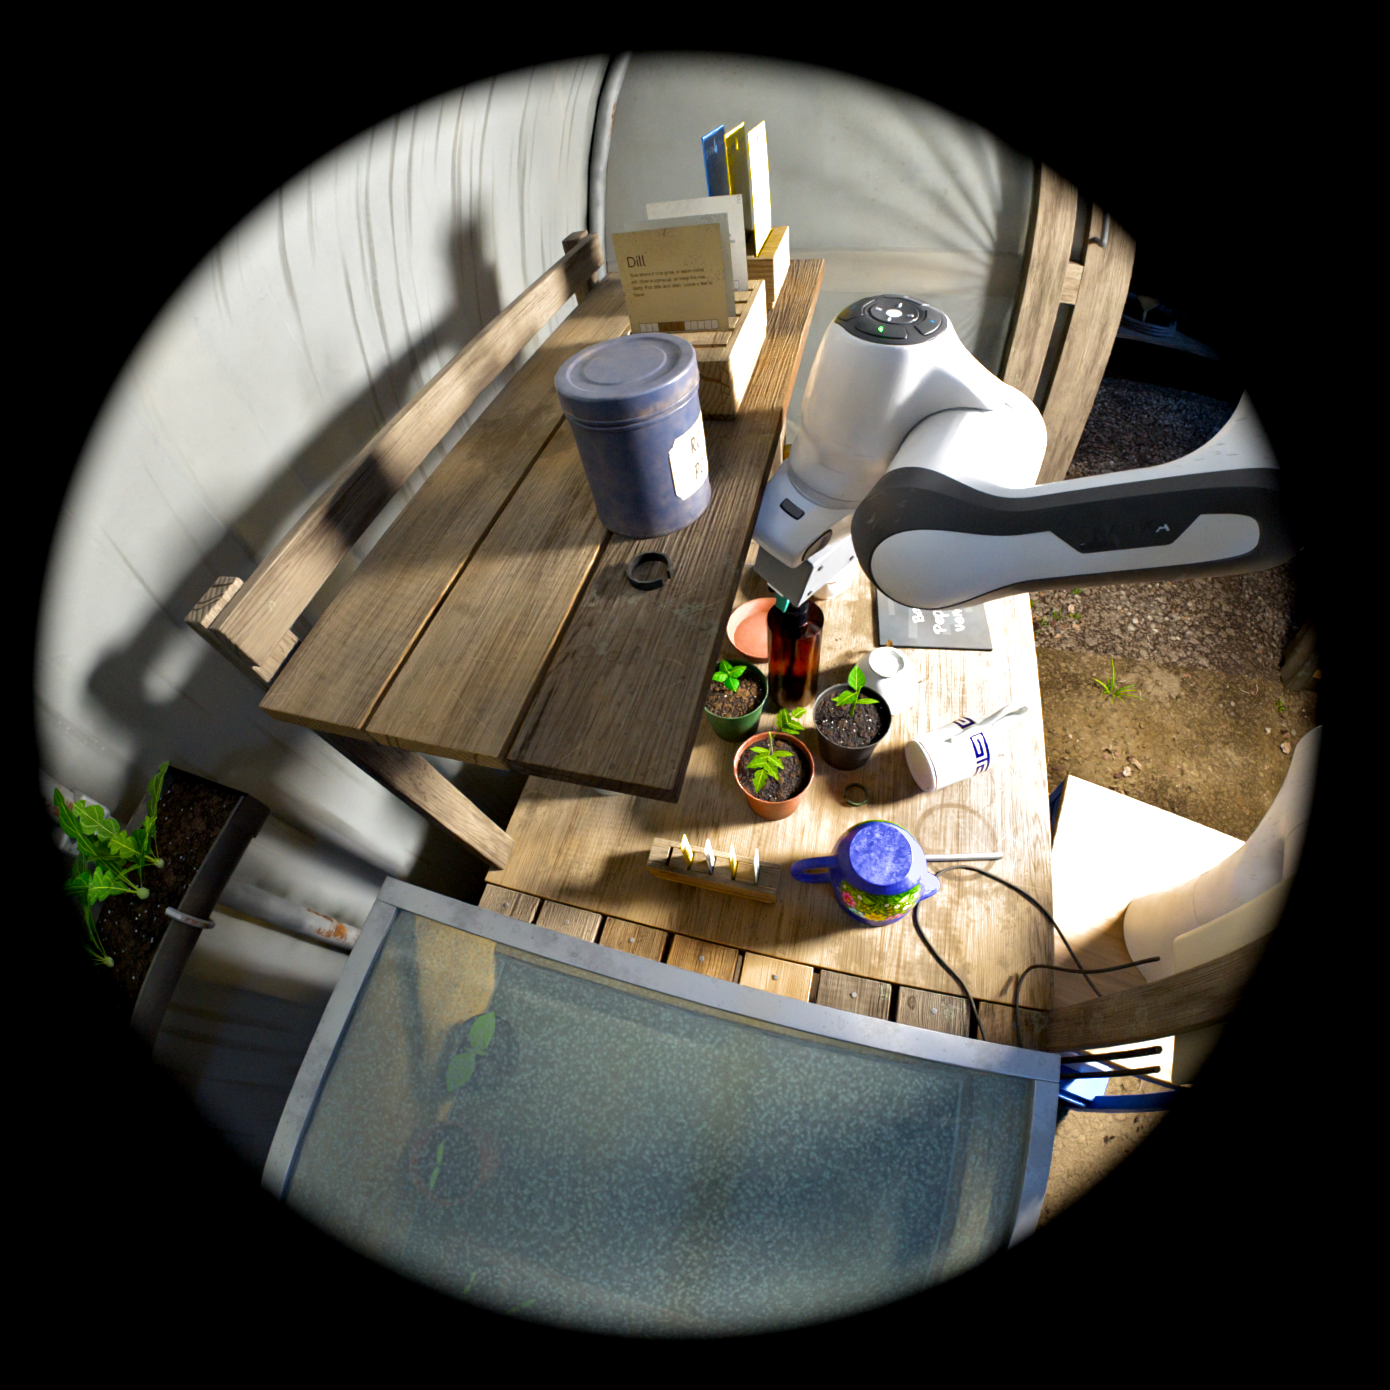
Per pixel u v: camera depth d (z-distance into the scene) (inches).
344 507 15.45
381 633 14.62
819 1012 15.12
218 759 25.94
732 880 24.46
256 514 26.15
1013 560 11.95
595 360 13.09
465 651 13.74
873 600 34.21
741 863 24.82
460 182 34.45
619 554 14.91
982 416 13.31
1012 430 13.21
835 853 22.25
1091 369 40.78
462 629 14.20
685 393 12.44
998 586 12.73
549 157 37.73
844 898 22.00
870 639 32.59
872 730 25.91
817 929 24.22
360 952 15.88
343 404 29.91
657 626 13.25
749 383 19.06
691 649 12.69
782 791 24.89
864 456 15.40
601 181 36.13
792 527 17.52
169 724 23.30
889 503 12.85
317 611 30.76
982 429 13.08
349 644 14.59
